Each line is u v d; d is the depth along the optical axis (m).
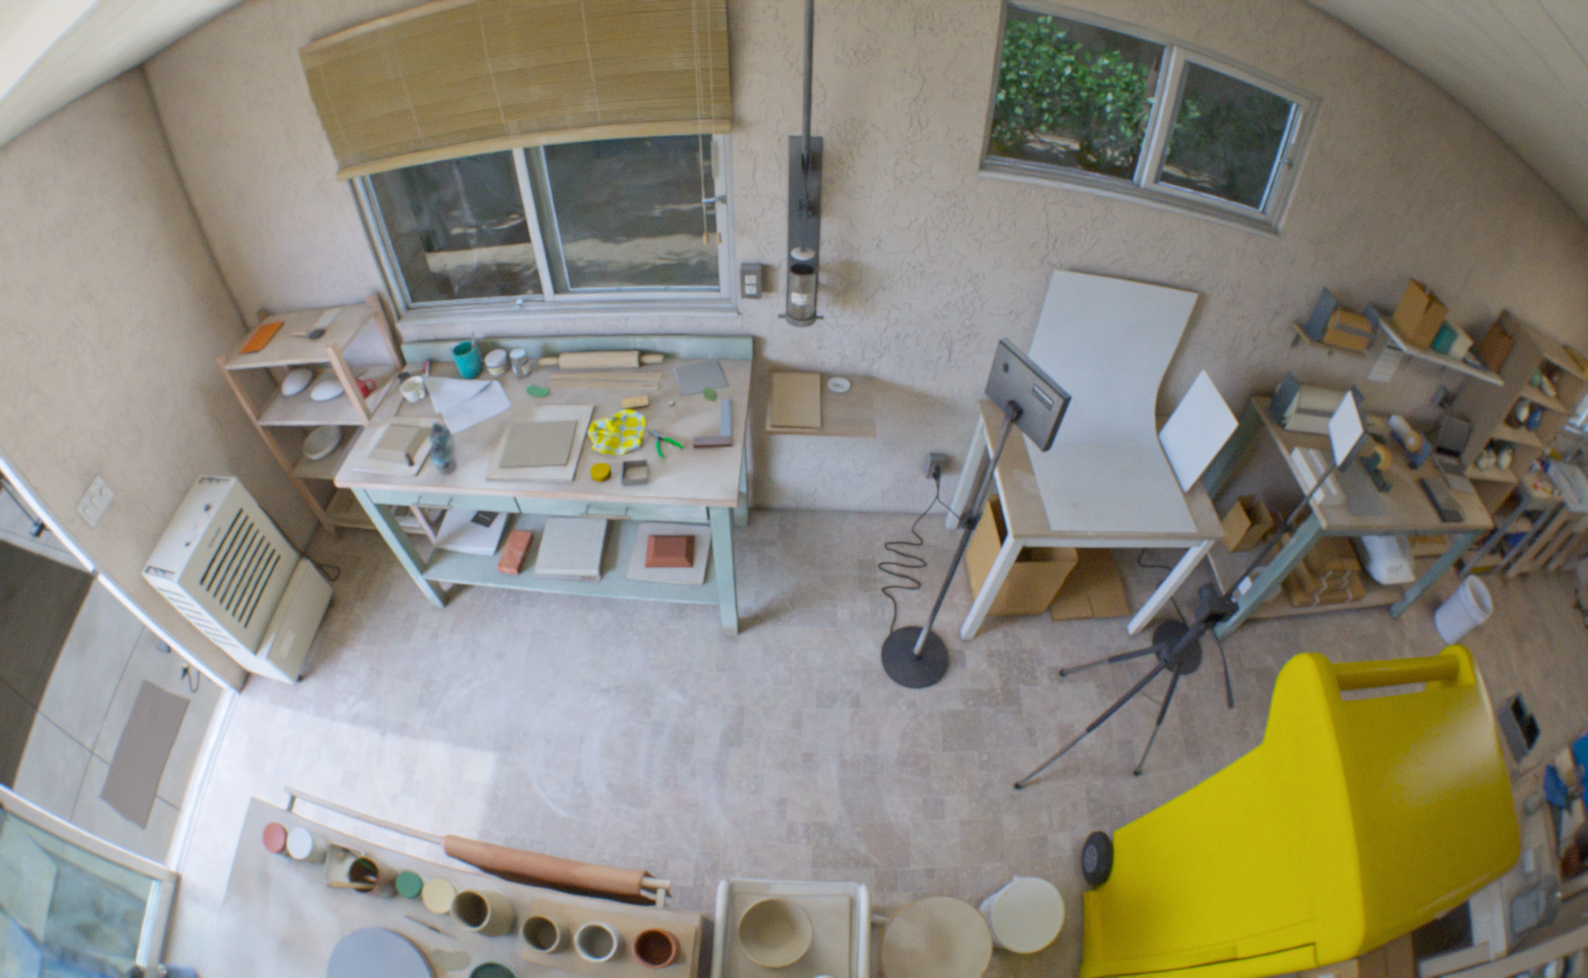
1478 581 1.905
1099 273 1.869
